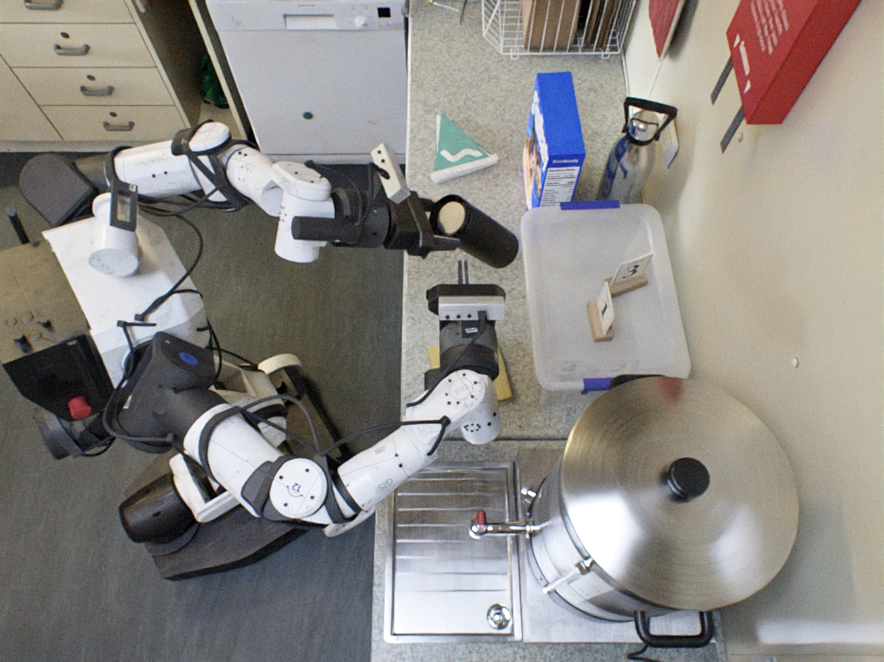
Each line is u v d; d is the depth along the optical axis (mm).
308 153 2758
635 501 812
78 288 1087
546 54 1876
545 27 1781
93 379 1088
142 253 1108
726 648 1218
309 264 2654
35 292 1069
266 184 1050
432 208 1174
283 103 2509
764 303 1067
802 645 963
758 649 1096
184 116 2622
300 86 2434
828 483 895
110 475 2327
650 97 1641
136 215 1042
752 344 1109
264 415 1729
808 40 874
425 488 1394
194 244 2695
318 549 2223
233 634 2123
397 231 1080
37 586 2186
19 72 2430
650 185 1641
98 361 1075
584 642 1172
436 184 1705
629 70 1824
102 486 2312
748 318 1123
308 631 2124
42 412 1351
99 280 1101
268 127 2623
